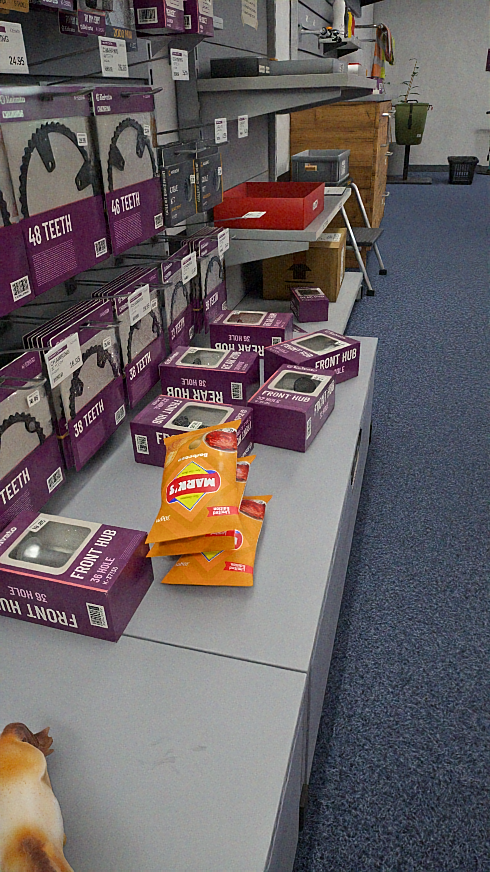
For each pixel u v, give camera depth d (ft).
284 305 7.449
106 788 1.705
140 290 2.712
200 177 3.980
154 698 1.964
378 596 3.735
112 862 1.532
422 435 5.452
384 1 20.859
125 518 2.819
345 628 3.521
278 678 2.017
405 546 4.136
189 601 2.342
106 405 3.158
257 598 2.344
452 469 4.951
